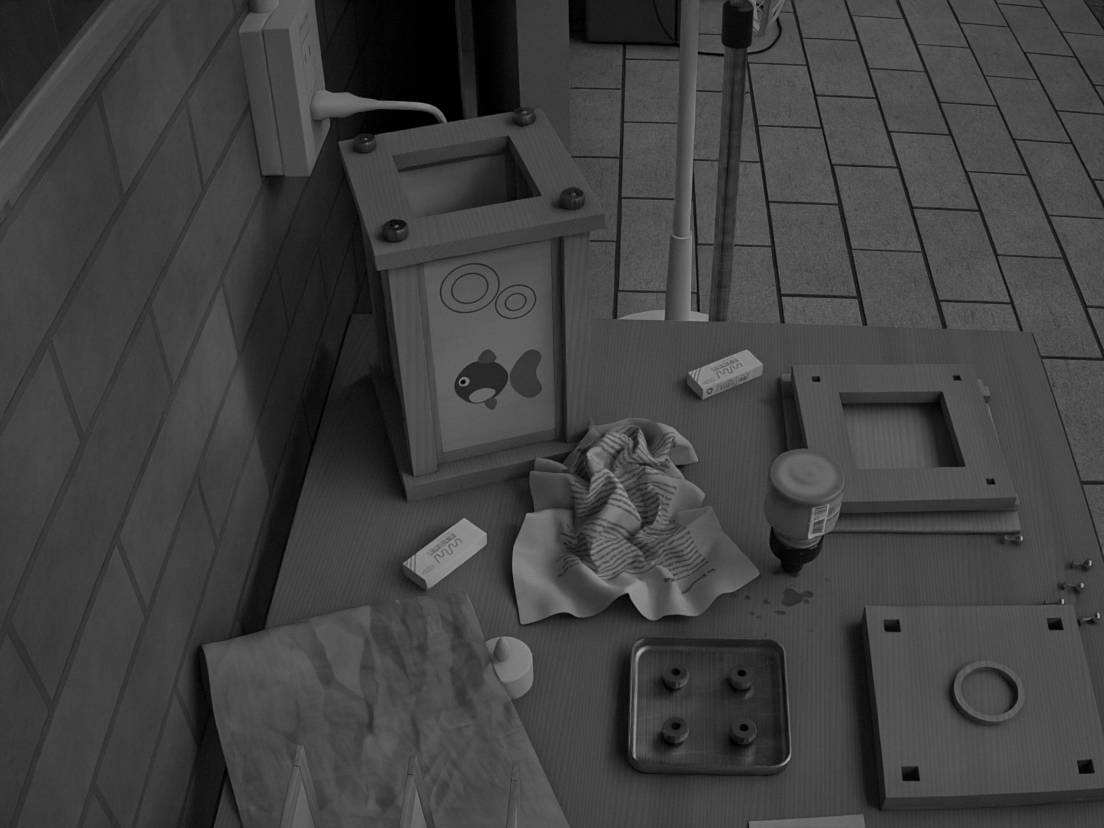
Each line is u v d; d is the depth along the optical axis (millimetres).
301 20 873
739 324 1082
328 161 1125
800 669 811
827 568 875
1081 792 709
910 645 801
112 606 658
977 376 1024
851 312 2227
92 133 615
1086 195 2515
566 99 1004
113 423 659
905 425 975
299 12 866
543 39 967
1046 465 942
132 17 623
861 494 893
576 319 881
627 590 830
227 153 837
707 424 990
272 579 978
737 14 1160
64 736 590
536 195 854
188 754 776
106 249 642
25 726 547
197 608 799
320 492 946
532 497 920
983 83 2888
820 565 878
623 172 2591
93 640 631
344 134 1183
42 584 571
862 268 2326
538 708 796
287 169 918
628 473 901
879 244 2384
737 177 1287
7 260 530
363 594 871
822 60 2969
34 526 563
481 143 898
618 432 923
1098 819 706
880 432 970
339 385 1037
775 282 2303
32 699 556
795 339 1065
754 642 819
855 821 721
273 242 960
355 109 916
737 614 848
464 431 929
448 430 924
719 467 954
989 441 929
